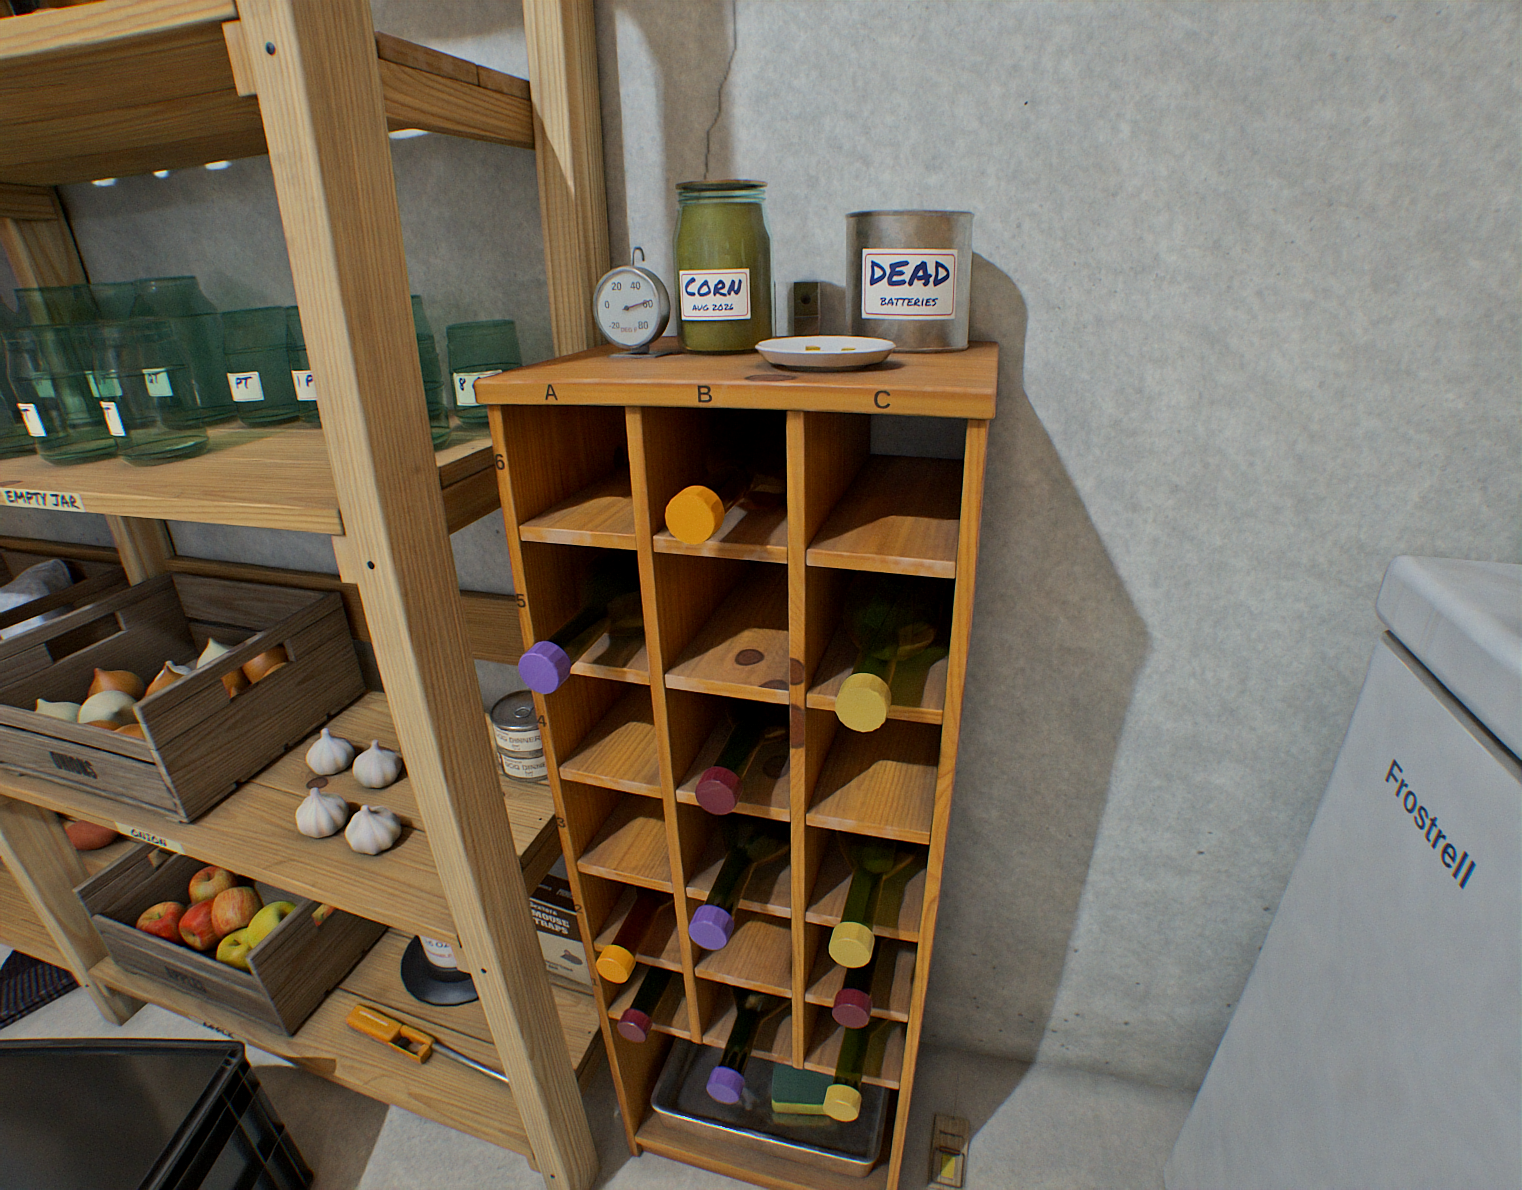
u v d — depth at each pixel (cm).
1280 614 68.6
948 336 57.5
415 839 76.7
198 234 86.1
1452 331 55.5
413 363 49.0
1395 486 61.2
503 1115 84.1
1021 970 95.2
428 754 55.8
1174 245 59.3
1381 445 60.3
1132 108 56.2
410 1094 86.1
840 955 56.3
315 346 44.1
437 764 55.9
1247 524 66.4
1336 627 67.4
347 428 45.9
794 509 49.4
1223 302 59.9
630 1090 86.6
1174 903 84.7
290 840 75.9
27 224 86.7
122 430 62.3
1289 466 63.3
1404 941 45.2
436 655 54.5
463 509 61.7
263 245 84.1
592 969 75.8
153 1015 108.2
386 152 43.9
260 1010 91.1
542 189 65.7
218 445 71.3
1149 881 84.4
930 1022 103.9
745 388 46.3
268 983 88.4
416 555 51.5
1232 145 55.2
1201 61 53.5
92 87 48.2
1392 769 49.1
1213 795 77.9
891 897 65.1
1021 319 65.4
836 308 69.6
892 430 72.7
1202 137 55.6
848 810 59.6
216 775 80.2
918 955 62.1
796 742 56.6
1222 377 62.3
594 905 74.0
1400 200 53.3
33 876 93.9
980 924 93.9
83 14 39.6
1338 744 71.7
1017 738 81.9
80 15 39.7
